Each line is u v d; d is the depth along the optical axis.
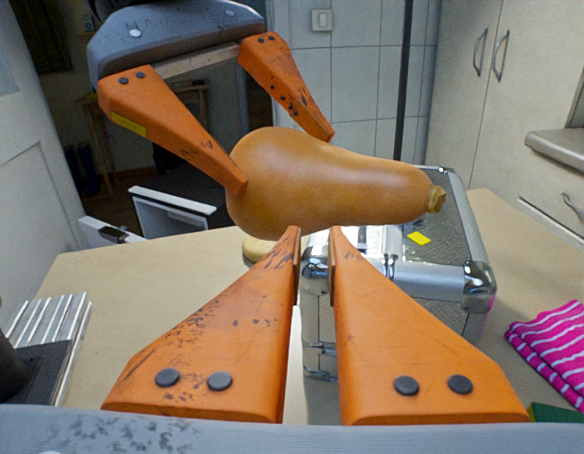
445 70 1.369
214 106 2.883
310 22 1.270
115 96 0.166
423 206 0.171
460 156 1.377
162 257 0.745
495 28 1.069
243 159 0.189
